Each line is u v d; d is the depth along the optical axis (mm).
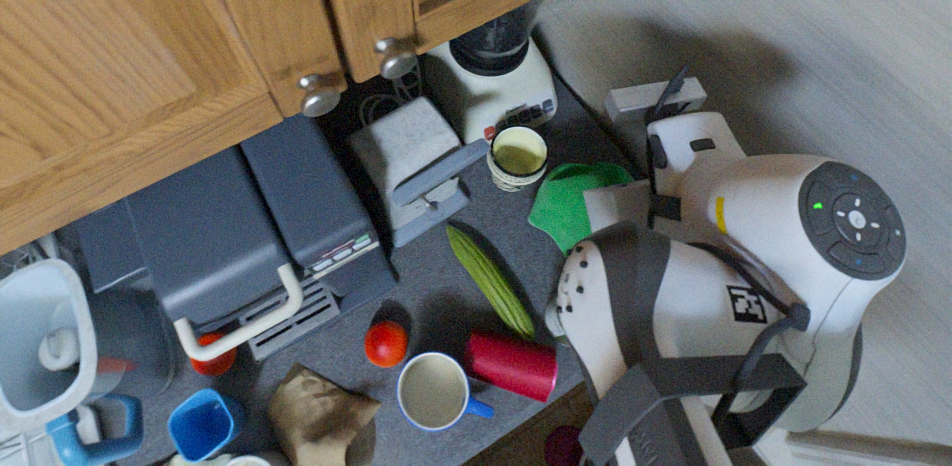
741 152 465
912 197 480
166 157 401
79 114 322
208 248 526
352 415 655
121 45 299
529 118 875
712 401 325
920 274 505
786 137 587
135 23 292
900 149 471
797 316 304
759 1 542
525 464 1328
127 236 597
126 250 588
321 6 361
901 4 418
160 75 333
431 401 691
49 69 285
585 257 361
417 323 753
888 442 643
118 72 313
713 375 282
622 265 337
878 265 301
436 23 452
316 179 570
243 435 680
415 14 426
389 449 667
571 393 1415
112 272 574
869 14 445
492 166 791
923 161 456
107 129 345
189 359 734
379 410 692
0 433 678
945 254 473
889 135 475
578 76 945
